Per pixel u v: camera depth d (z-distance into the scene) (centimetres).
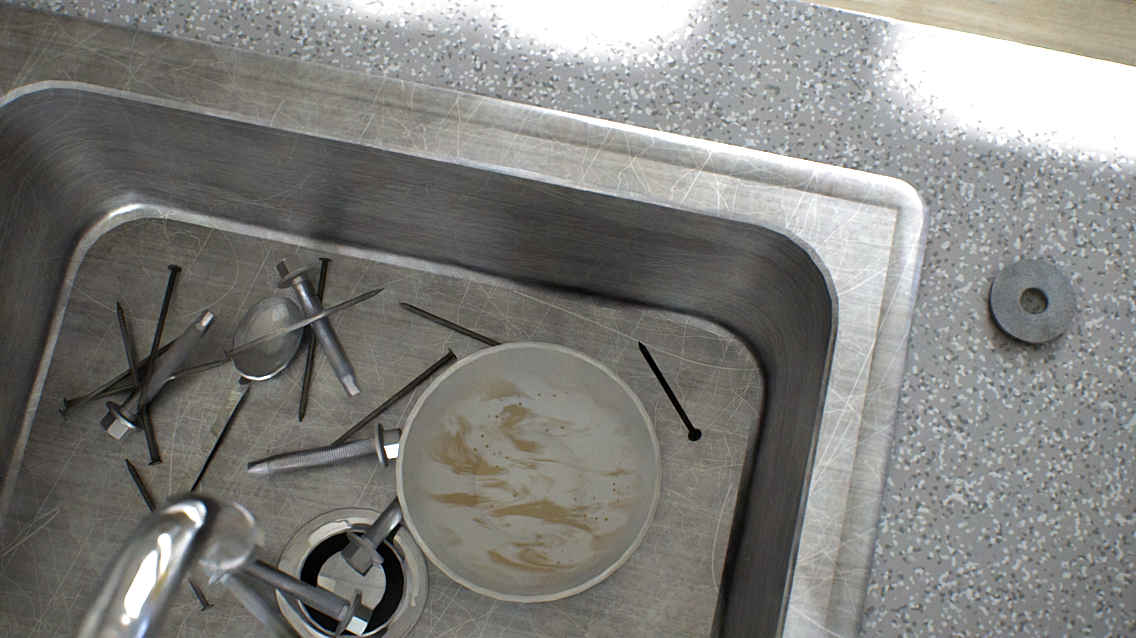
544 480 101.6
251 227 105.7
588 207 91.1
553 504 101.3
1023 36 188.9
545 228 95.6
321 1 91.3
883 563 84.2
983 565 84.2
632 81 90.3
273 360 103.5
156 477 102.1
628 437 99.9
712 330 104.4
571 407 101.6
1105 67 90.7
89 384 103.4
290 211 101.8
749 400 103.5
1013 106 90.1
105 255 105.4
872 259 87.7
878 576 84.1
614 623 100.2
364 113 89.5
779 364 99.8
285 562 100.8
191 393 103.3
